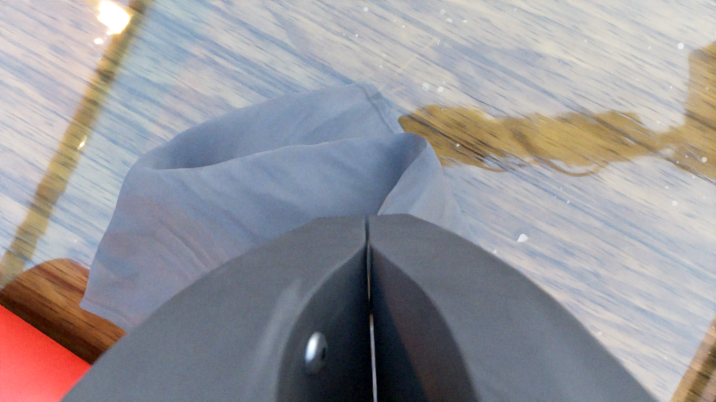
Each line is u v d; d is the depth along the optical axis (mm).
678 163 164
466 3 168
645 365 169
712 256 165
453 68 169
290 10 173
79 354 186
